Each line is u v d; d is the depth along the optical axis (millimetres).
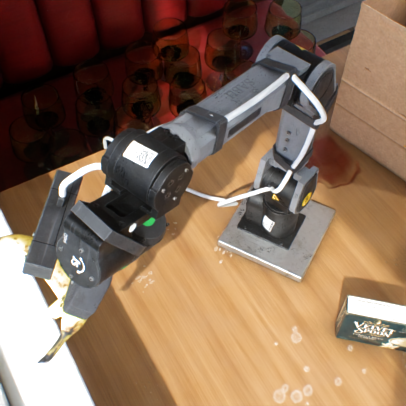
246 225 1157
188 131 648
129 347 1050
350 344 1055
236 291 1107
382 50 1081
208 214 1197
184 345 1052
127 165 615
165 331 1066
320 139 1300
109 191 691
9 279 933
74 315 730
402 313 992
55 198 715
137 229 666
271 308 1090
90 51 1793
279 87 743
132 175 613
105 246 607
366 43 1098
